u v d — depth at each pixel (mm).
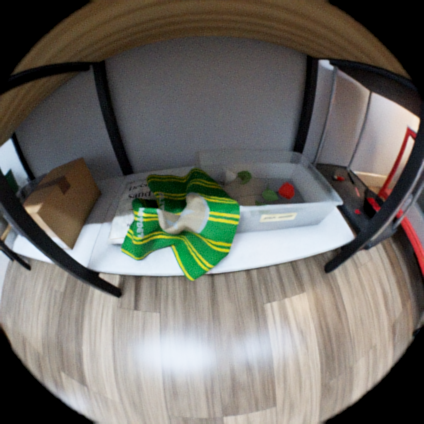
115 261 360
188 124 582
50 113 347
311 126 583
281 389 192
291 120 571
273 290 471
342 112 486
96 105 429
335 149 671
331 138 620
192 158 711
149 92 451
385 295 294
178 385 239
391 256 419
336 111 492
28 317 220
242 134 633
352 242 345
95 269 339
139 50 297
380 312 251
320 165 716
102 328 354
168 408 154
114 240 368
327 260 518
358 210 458
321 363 223
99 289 360
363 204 490
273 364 278
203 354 330
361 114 455
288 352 299
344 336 267
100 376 194
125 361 279
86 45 95
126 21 77
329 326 323
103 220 467
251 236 408
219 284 505
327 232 394
